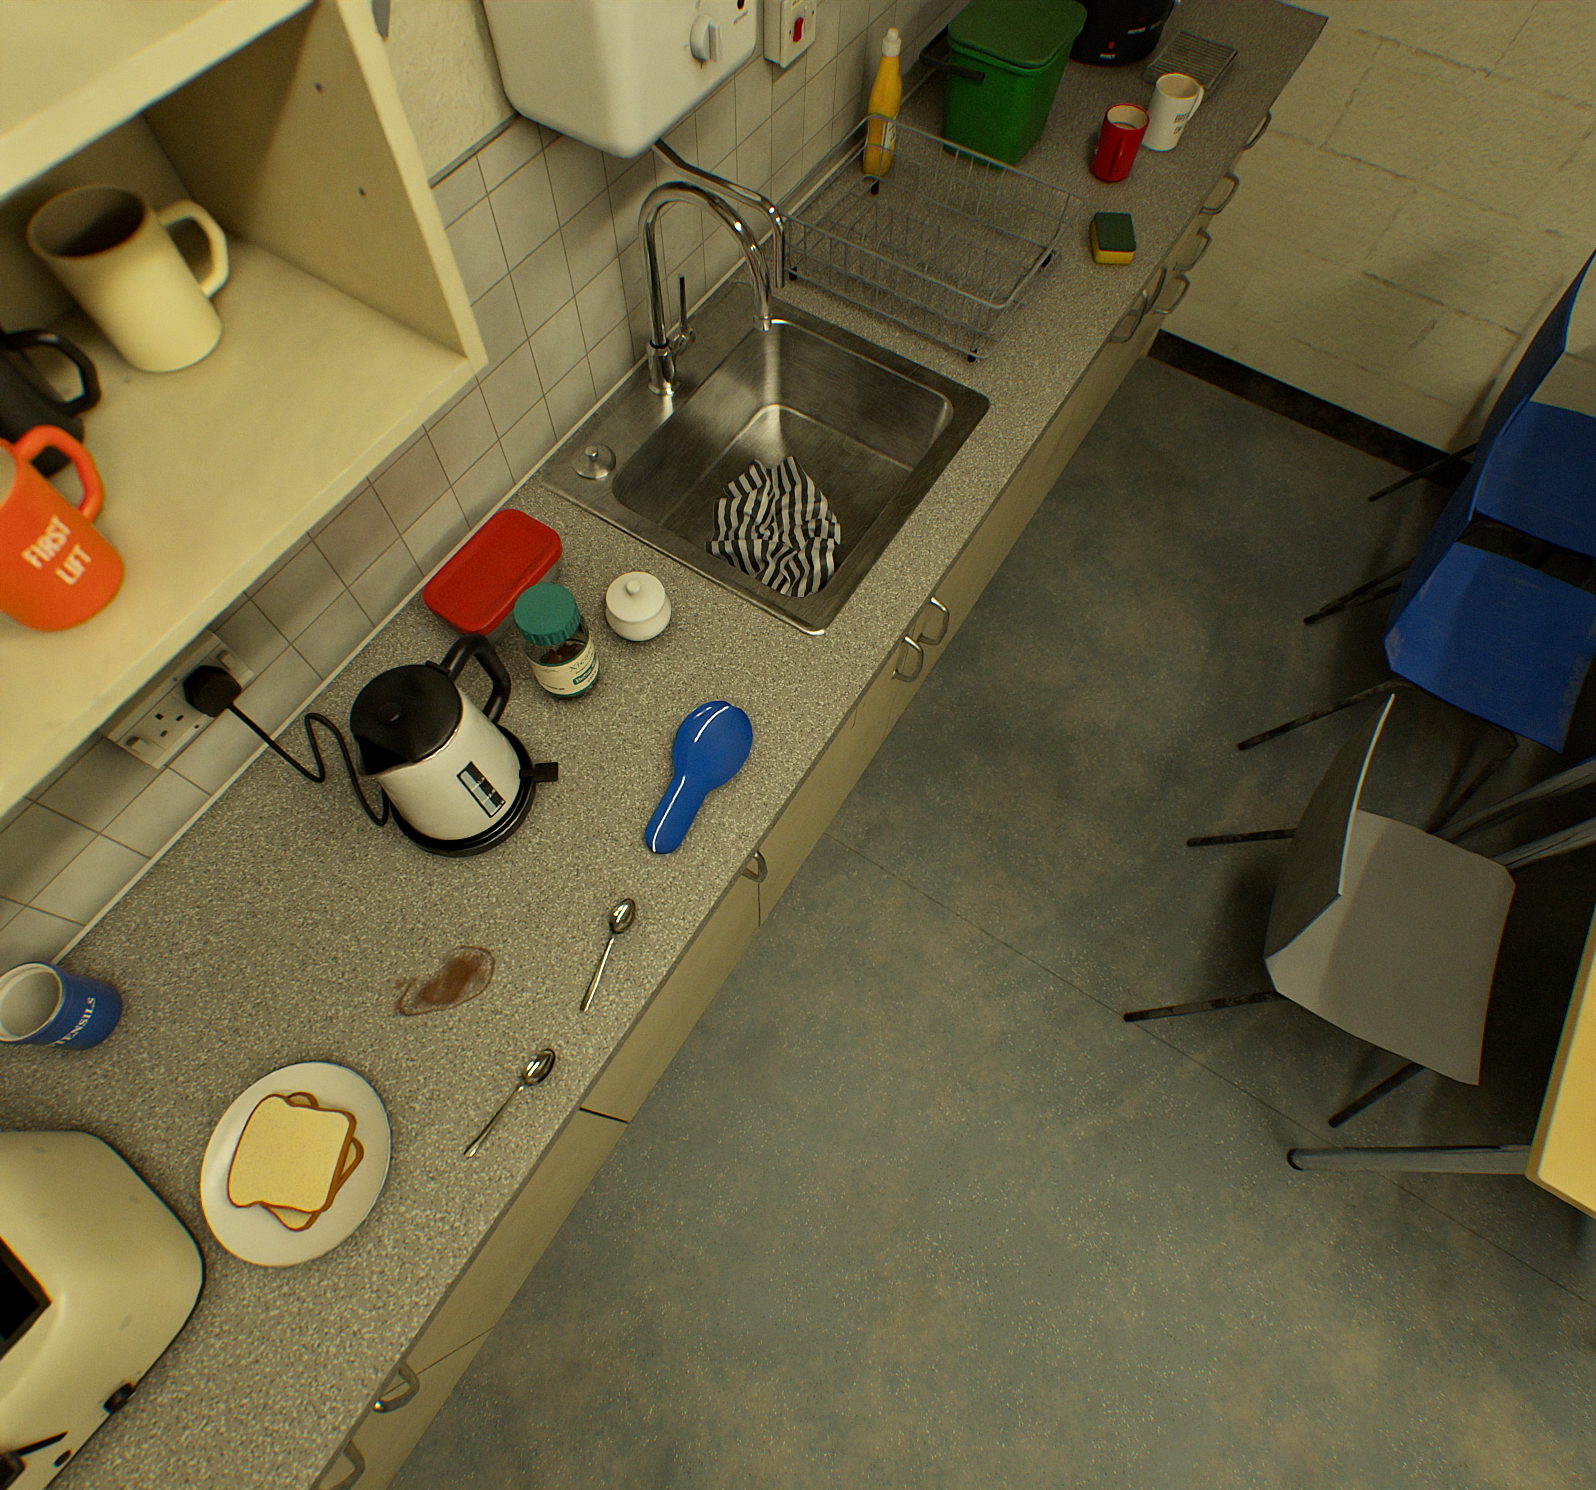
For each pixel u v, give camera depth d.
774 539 1.510
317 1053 1.007
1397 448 2.533
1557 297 2.063
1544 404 2.075
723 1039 1.892
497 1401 1.619
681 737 1.157
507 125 0.994
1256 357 2.560
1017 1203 1.767
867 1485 1.575
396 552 1.195
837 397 1.563
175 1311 0.862
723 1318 1.679
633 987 1.043
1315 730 2.214
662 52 0.883
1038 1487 1.578
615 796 1.143
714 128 1.310
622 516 1.325
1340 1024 1.480
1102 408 2.423
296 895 1.083
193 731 0.991
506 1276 1.395
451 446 1.182
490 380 1.181
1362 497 2.525
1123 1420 1.620
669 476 1.489
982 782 2.145
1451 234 2.083
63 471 0.632
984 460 1.382
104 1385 0.811
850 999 1.930
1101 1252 1.733
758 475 1.502
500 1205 0.946
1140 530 2.465
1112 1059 1.884
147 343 0.646
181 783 1.075
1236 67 1.830
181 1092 0.987
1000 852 2.072
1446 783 2.159
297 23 0.501
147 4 0.436
